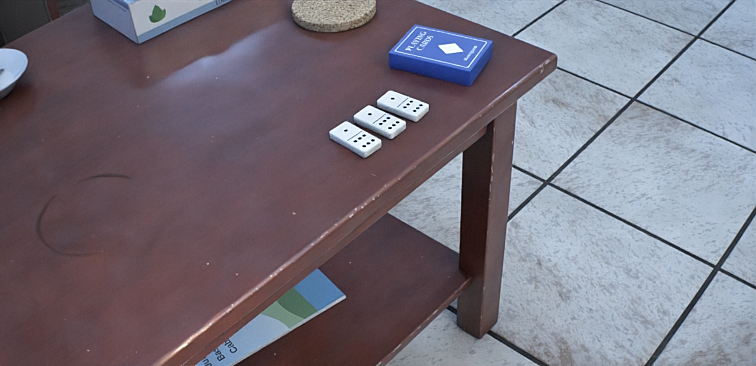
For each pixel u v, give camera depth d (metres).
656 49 1.684
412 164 0.702
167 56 0.864
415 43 0.821
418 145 0.722
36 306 0.591
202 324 0.574
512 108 0.869
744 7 1.827
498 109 0.777
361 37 0.872
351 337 0.974
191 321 0.576
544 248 1.246
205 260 0.623
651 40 1.713
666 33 1.735
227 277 0.608
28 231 0.657
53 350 0.558
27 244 0.645
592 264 1.214
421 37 0.830
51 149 0.745
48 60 0.877
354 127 0.733
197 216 0.663
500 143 0.884
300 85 0.805
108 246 0.639
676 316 1.126
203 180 0.698
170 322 0.576
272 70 0.829
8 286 0.608
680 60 1.648
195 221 0.658
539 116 1.510
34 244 0.645
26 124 0.781
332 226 0.647
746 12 1.808
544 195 1.340
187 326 0.572
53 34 0.925
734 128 1.460
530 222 1.292
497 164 0.901
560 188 1.354
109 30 0.921
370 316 0.998
